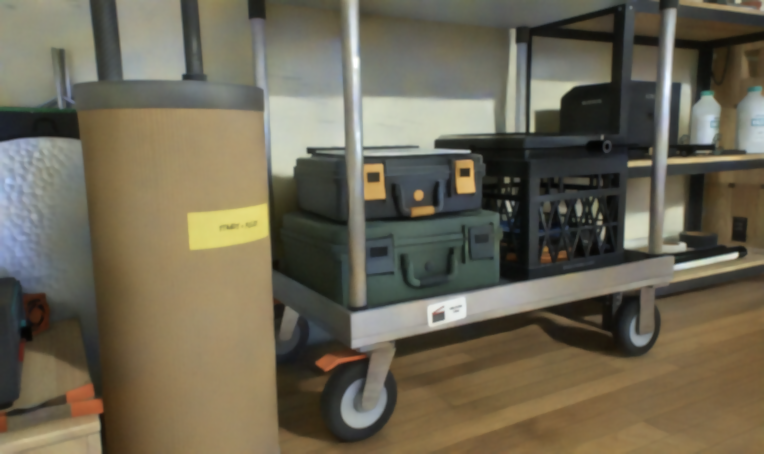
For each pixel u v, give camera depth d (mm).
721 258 1884
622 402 1178
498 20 1593
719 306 1825
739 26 1941
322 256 1139
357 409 1018
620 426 1082
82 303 1191
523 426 1084
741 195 2218
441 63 1663
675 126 1742
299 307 1159
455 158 1210
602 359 1402
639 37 2035
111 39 786
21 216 1142
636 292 1624
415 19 1604
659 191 1355
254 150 825
